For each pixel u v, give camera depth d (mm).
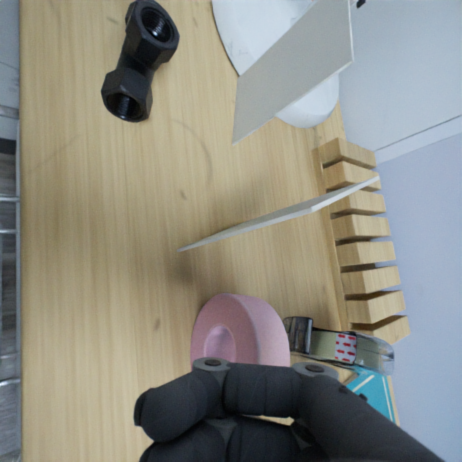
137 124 200
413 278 345
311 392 85
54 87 169
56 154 163
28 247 147
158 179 202
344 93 416
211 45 263
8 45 504
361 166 353
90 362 154
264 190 272
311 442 87
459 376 310
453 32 315
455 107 313
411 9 348
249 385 92
